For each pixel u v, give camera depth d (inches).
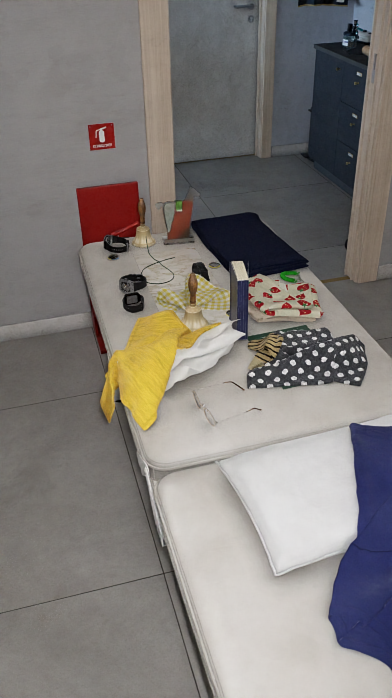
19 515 82.86
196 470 54.70
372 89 111.40
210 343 64.97
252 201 165.27
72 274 112.46
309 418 59.66
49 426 96.74
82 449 92.57
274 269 81.74
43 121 97.70
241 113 186.55
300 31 175.49
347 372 64.31
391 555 46.04
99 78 96.56
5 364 109.84
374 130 113.21
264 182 175.93
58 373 107.45
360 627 42.22
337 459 50.39
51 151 100.39
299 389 62.75
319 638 41.72
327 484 48.55
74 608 71.80
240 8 171.15
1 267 108.29
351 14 176.65
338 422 59.51
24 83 94.15
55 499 84.97
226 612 43.64
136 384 58.98
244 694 39.15
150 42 95.25
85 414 98.81
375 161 115.92
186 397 62.13
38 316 115.02
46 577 75.18
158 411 60.77
